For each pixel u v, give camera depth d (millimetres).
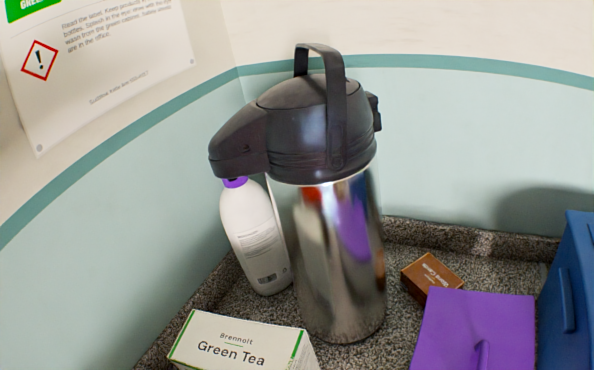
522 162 400
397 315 468
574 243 272
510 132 387
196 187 503
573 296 248
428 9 347
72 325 300
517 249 470
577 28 239
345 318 398
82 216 321
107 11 295
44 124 257
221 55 507
